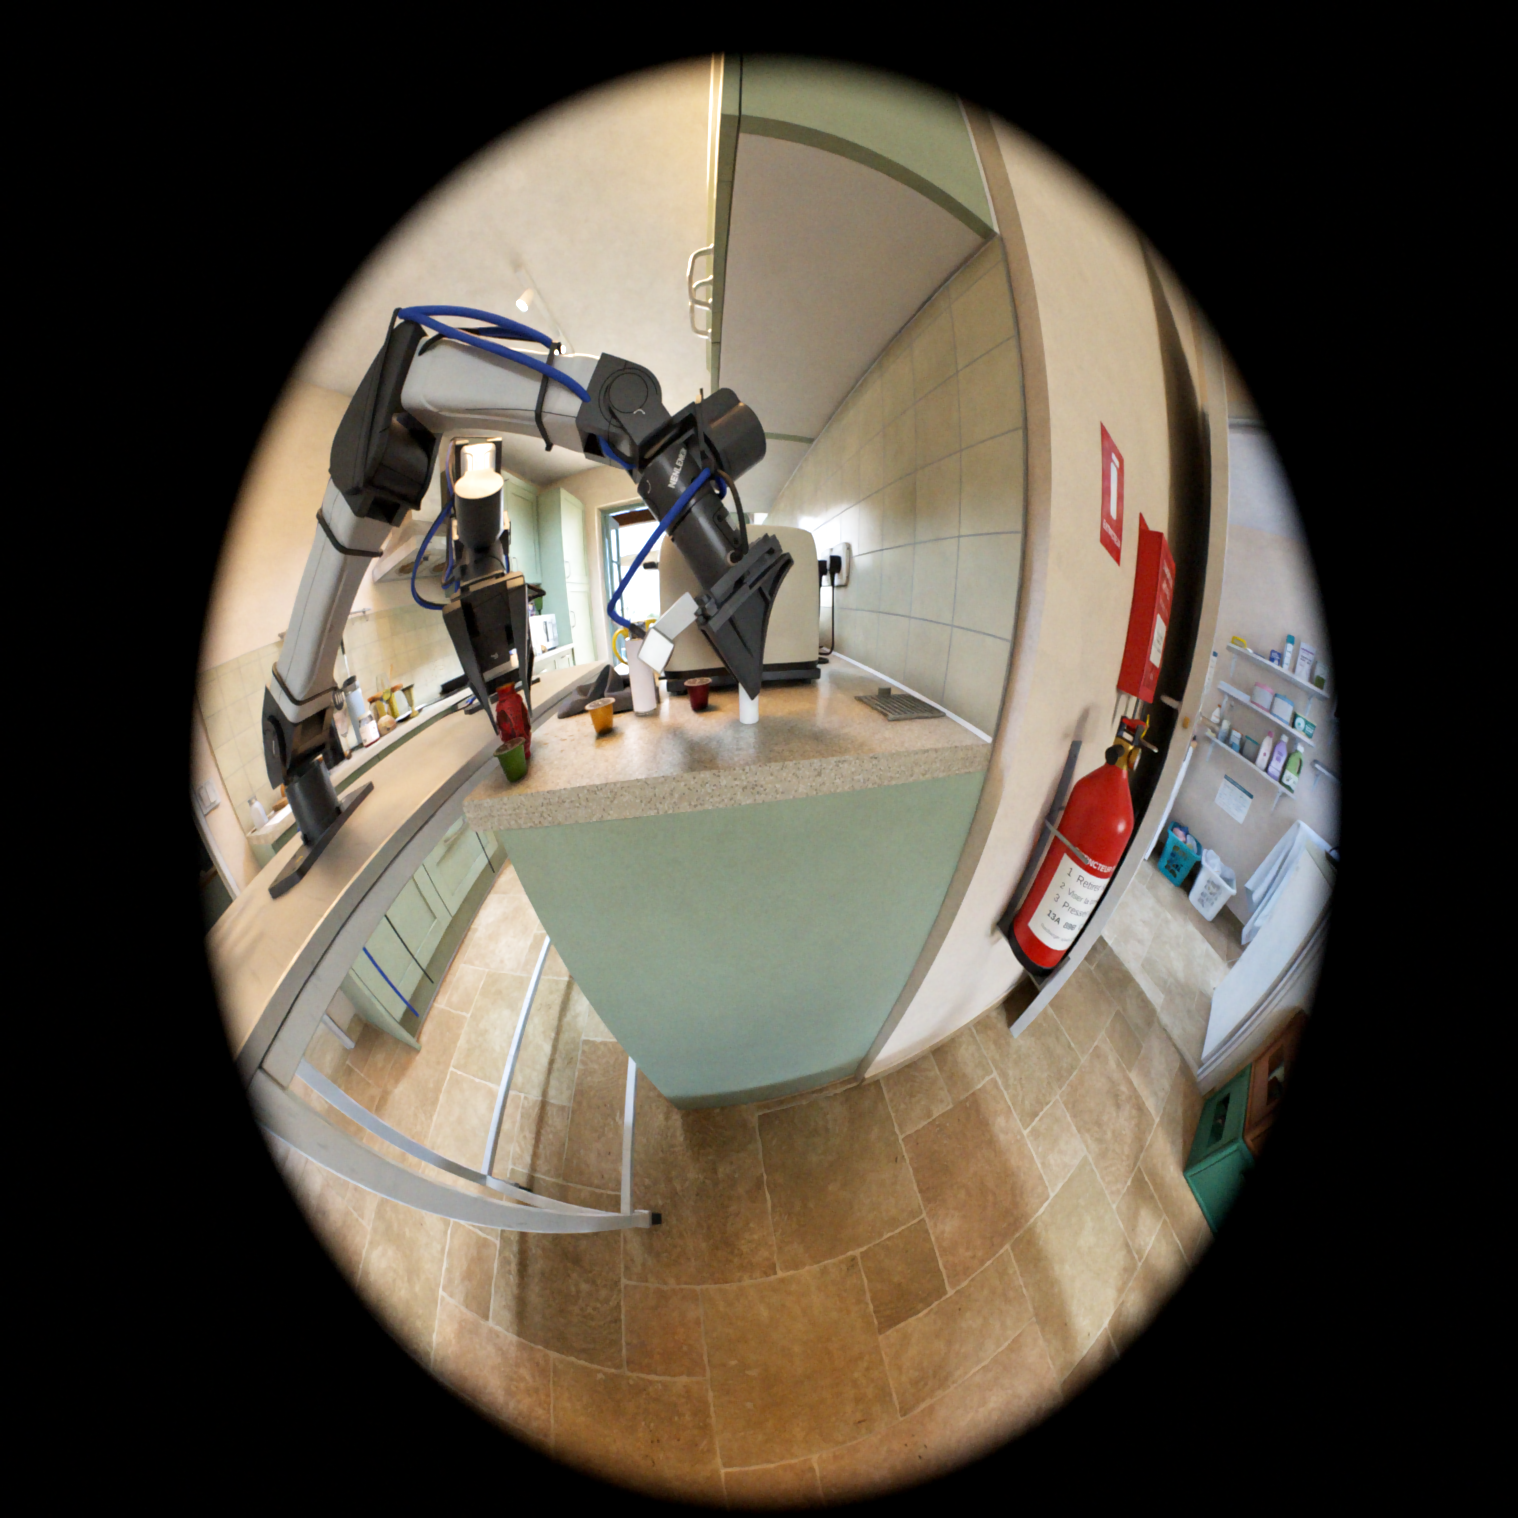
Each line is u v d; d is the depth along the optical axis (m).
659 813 0.237
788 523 0.992
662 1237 0.350
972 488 0.226
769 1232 0.384
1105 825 0.209
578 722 0.346
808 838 0.276
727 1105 0.645
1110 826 0.203
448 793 0.193
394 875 0.116
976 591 0.264
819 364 0.334
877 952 0.394
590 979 0.314
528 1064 0.620
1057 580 0.177
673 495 0.186
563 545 1.925
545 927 0.267
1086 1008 0.604
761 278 0.165
